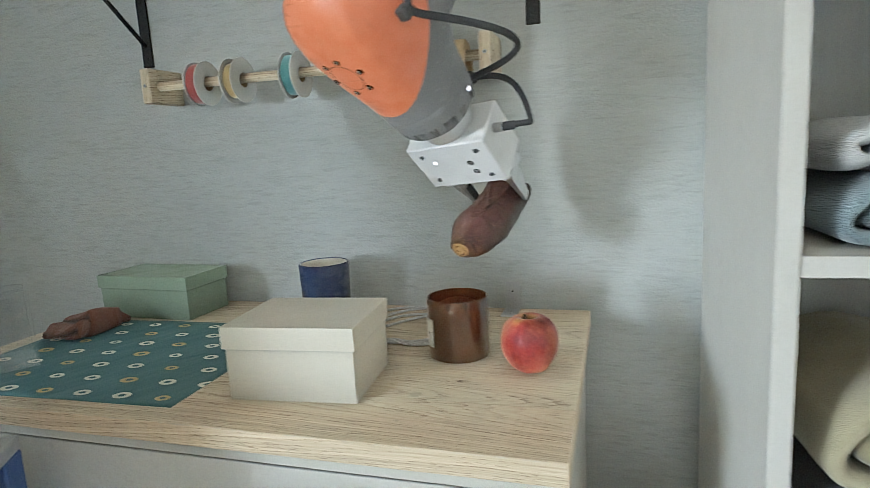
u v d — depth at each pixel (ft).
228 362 2.131
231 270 3.683
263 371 2.108
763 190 1.663
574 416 1.876
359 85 1.775
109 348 2.830
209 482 2.043
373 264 3.394
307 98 3.329
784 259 1.538
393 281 3.376
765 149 1.639
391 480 1.829
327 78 3.273
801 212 1.508
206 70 3.251
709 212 2.613
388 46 1.653
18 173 4.046
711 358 2.579
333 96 3.282
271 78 3.135
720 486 2.372
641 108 2.837
